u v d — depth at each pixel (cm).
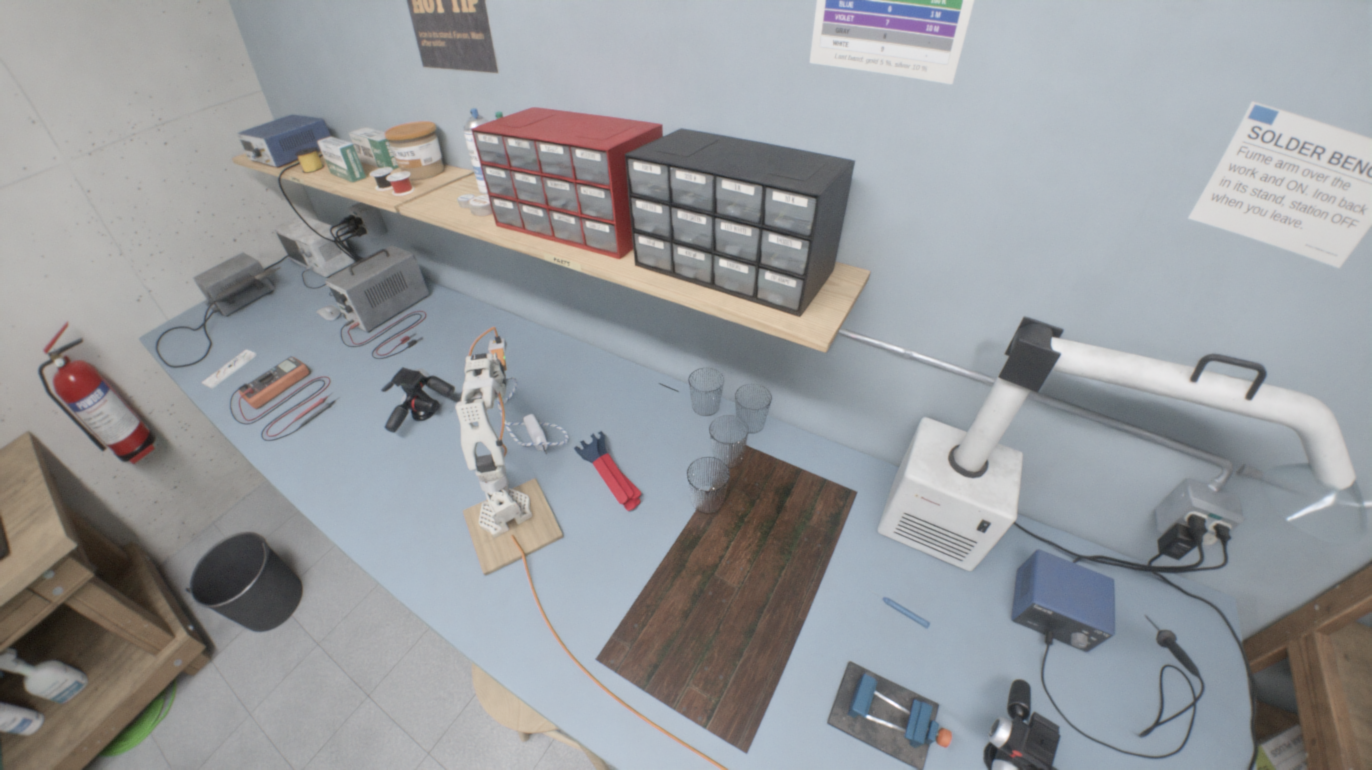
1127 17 50.9
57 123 104.9
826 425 118.1
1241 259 58.6
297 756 127.8
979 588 91.2
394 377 113.3
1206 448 75.6
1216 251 59.8
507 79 101.6
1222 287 61.8
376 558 92.6
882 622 86.6
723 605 88.6
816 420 118.7
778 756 70.9
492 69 101.6
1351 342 55.6
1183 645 80.8
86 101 109.5
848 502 105.6
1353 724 61.7
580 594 89.5
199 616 155.5
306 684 143.9
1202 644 80.6
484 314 154.7
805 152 76.4
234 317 152.8
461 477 108.1
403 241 165.1
